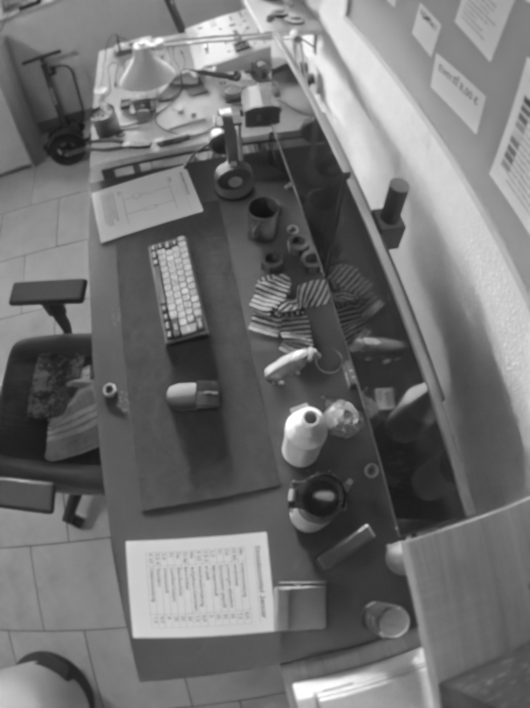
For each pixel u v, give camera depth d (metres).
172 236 1.273
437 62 0.620
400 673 0.732
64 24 1.917
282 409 1.078
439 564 0.376
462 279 0.770
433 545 0.384
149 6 1.973
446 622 0.354
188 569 0.937
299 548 0.955
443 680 0.331
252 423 1.063
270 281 1.192
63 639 1.486
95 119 1.319
